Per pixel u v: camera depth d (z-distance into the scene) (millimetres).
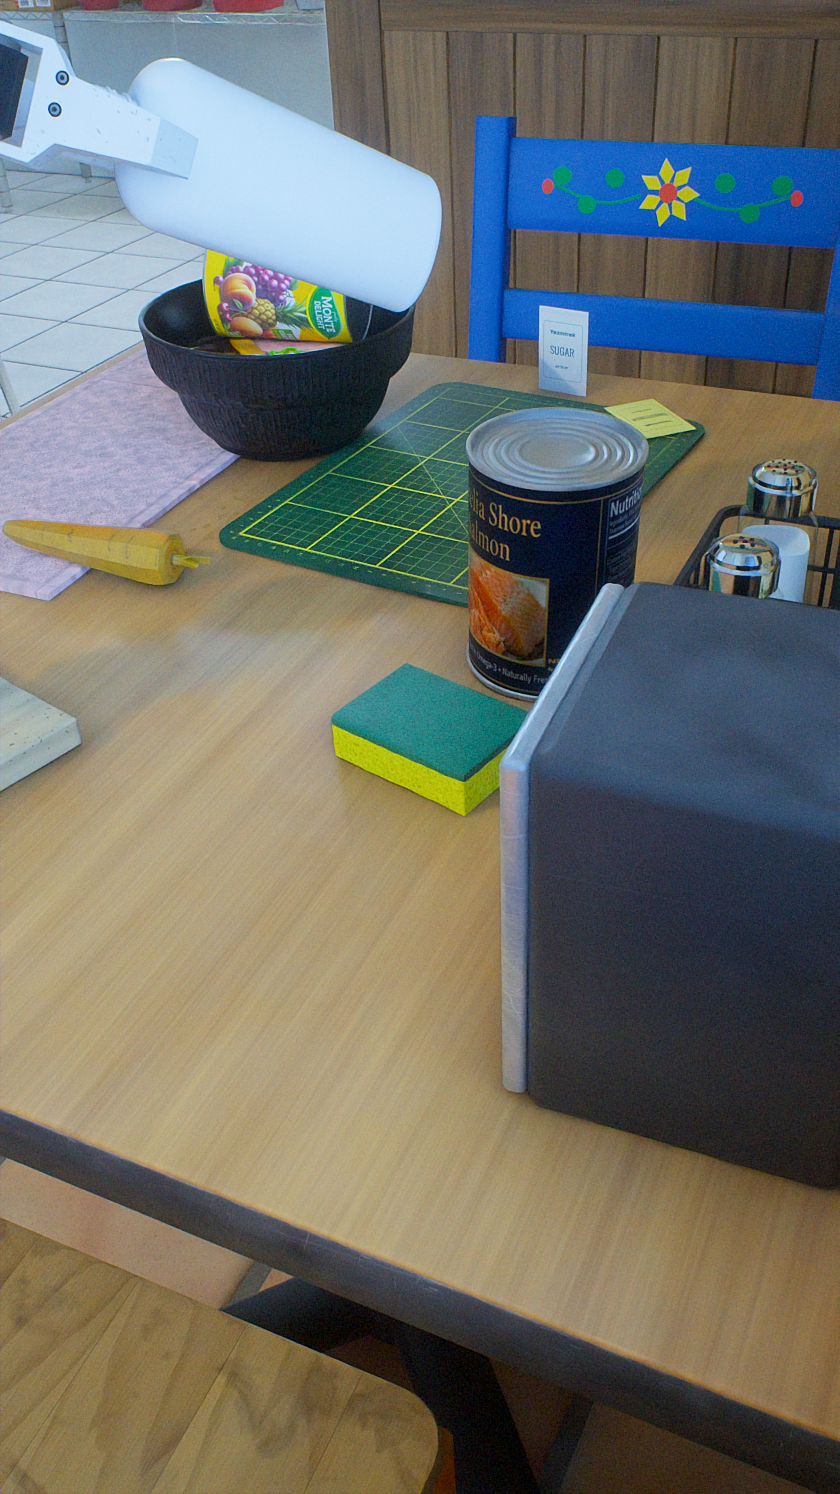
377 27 1710
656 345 1323
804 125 1552
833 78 1511
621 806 354
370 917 527
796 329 1266
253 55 4480
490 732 588
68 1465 644
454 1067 463
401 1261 402
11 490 872
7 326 3579
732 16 1519
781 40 1513
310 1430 653
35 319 3618
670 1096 414
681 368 1786
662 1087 413
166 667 689
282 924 526
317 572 768
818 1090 387
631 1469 1067
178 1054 473
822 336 1254
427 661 683
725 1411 365
